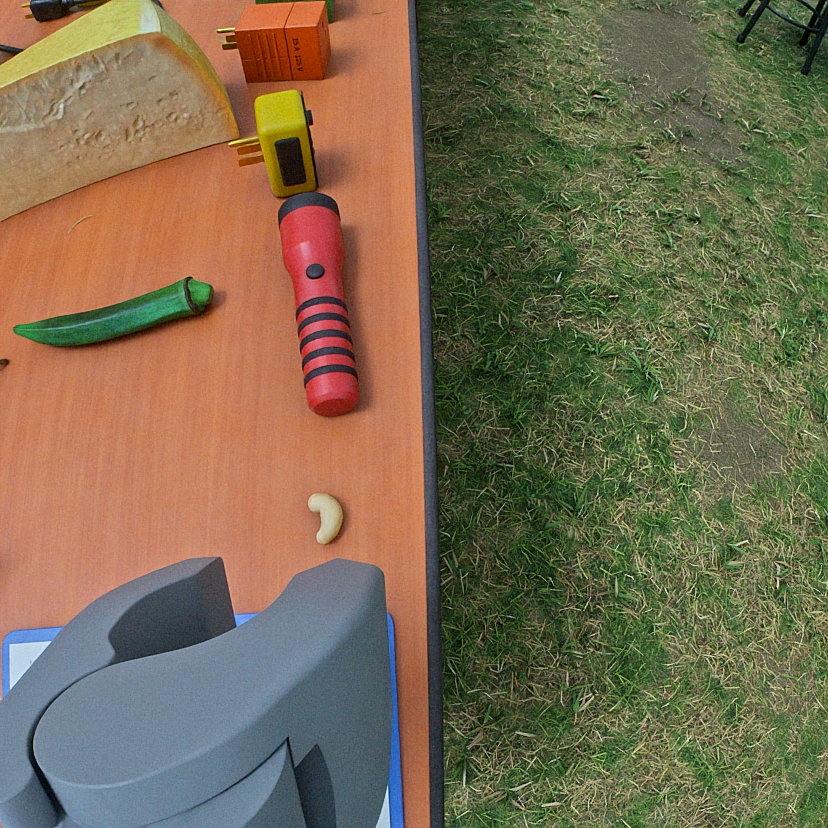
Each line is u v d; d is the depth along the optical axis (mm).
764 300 1109
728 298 1103
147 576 184
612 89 1146
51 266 330
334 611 152
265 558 319
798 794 1048
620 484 1078
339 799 160
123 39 226
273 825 121
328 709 144
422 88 1138
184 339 326
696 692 1058
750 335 1102
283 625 146
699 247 1115
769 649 1064
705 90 1154
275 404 324
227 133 328
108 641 143
